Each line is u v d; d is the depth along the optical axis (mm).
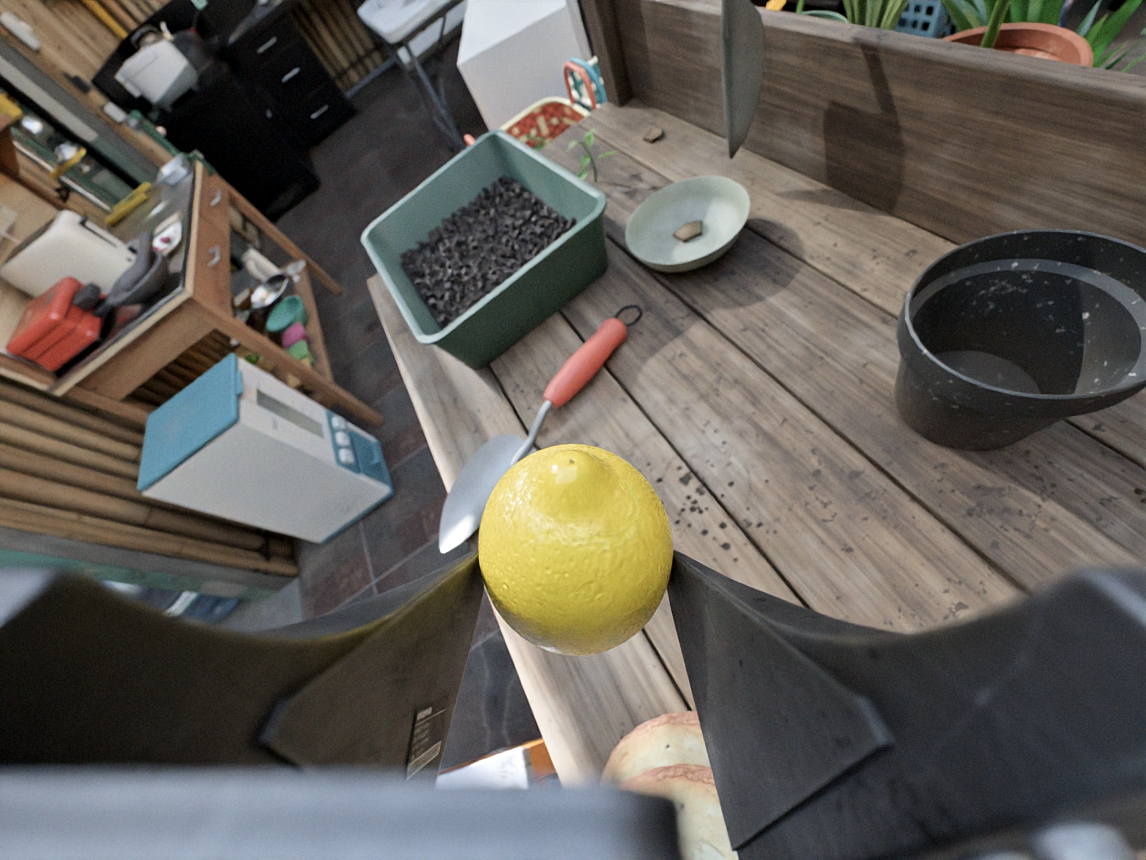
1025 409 227
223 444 1159
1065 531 267
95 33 2950
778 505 333
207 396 1216
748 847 84
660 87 591
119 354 1231
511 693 1168
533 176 566
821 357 373
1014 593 263
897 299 372
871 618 282
